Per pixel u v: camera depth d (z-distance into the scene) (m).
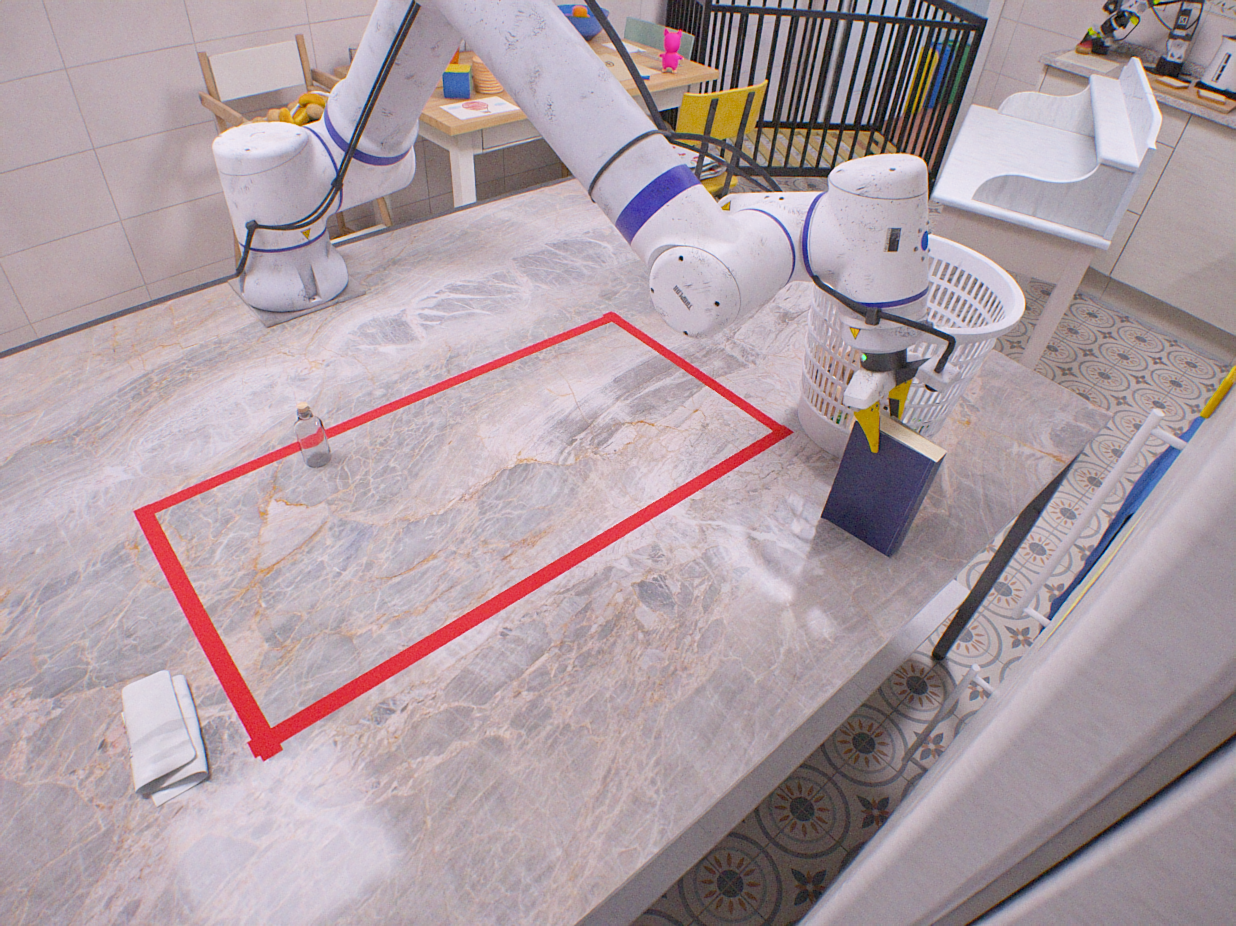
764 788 1.301
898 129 4.724
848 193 0.723
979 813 0.326
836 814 1.499
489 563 0.933
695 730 0.787
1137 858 0.267
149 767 0.690
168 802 0.688
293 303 1.291
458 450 1.079
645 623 0.883
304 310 1.307
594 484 1.046
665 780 0.745
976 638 1.840
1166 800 0.253
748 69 4.011
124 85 2.137
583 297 1.408
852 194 0.720
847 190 0.723
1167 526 0.213
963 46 3.142
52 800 0.676
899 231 0.725
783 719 0.802
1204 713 0.227
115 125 2.183
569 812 0.715
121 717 0.746
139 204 2.366
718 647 0.864
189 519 0.951
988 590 1.577
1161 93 2.581
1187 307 2.874
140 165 2.301
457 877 0.664
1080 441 1.191
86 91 2.074
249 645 0.823
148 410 1.102
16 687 0.758
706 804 0.729
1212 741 0.237
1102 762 0.262
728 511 1.025
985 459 1.141
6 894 0.609
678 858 1.205
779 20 2.887
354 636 0.842
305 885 0.647
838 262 0.773
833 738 1.624
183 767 0.702
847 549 0.987
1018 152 2.296
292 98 2.518
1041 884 0.323
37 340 1.224
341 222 2.831
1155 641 0.226
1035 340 2.130
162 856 0.651
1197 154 2.608
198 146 2.394
